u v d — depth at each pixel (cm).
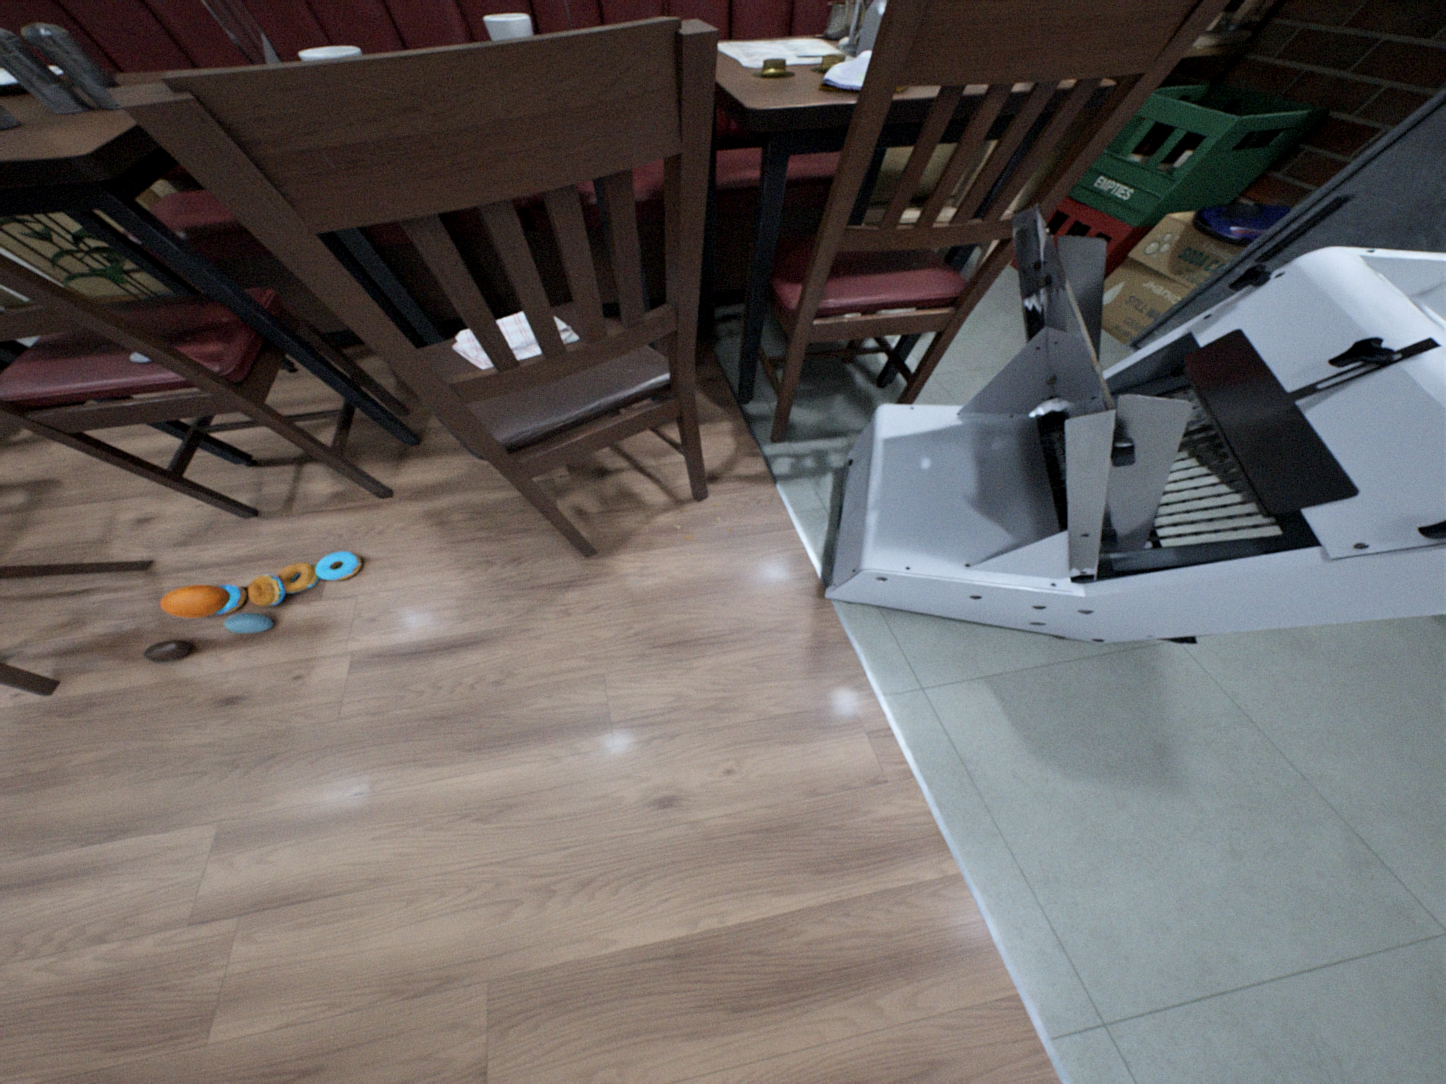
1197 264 120.0
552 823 70.6
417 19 101.7
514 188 30.3
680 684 82.9
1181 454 114.6
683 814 71.0
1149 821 69.5
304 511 108.5
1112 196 134.0
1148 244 128.9
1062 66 46.4
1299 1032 56.4
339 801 72.9
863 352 114.4
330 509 108.7
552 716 80.0
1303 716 77.9
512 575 97.1
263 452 120.7
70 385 70.8
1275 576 43.7
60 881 67.4
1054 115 52.3
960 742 76.4
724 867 67.0
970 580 63.5
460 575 97.3
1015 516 68.7
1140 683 81.6
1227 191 124.9
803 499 108.1
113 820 71.9
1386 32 100.0
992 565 61.1
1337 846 67.3
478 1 100.8
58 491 113.7
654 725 78.8
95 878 67.5
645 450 118.7
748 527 103.5
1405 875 65.2
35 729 80.2
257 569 99.1
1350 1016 57.1
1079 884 65.2
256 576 98.0
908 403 110.7
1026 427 79.3
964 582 63.8
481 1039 57.2
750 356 109.2
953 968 60.3
